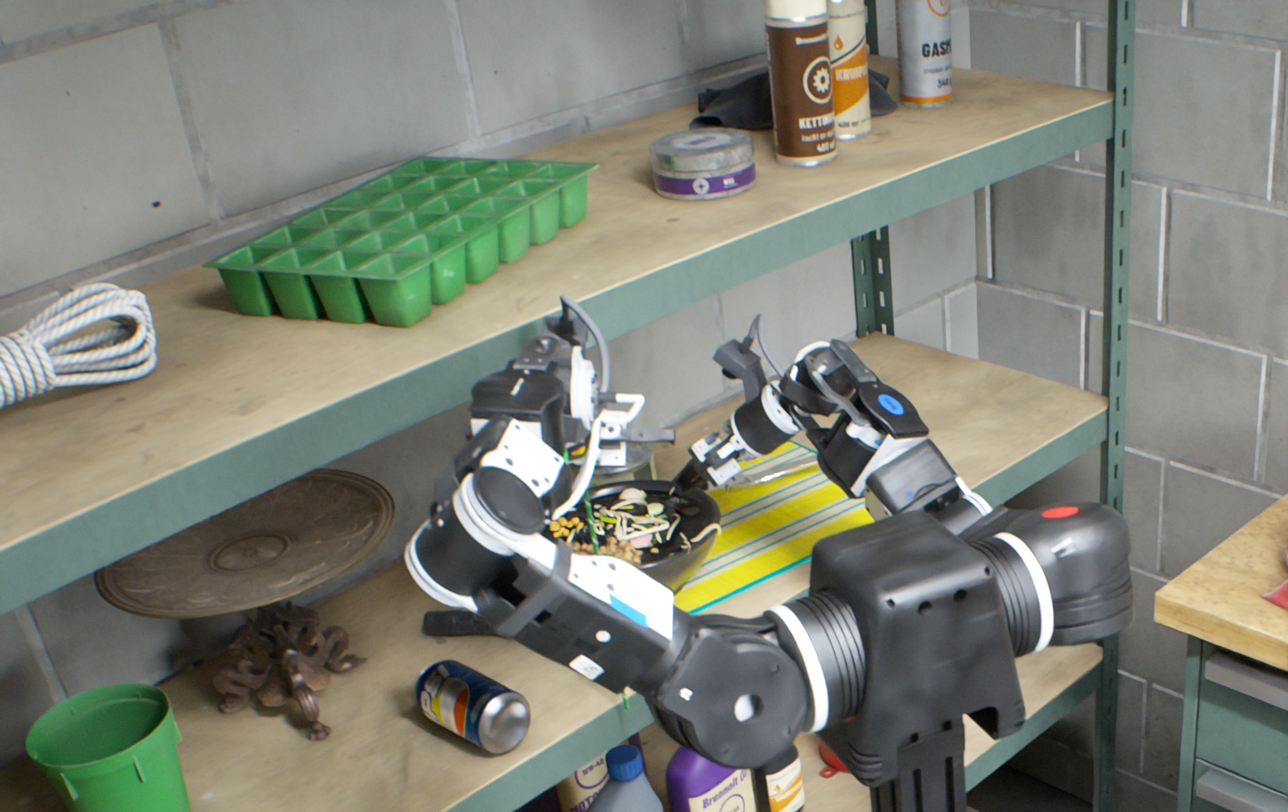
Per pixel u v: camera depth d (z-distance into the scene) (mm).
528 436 1065
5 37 1236
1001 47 2210
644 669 1086
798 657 1143
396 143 1585
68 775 1284
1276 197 2076
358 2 1487
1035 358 2475
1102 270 2308
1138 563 2563
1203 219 2157
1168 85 2080
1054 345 2438
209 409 1166
